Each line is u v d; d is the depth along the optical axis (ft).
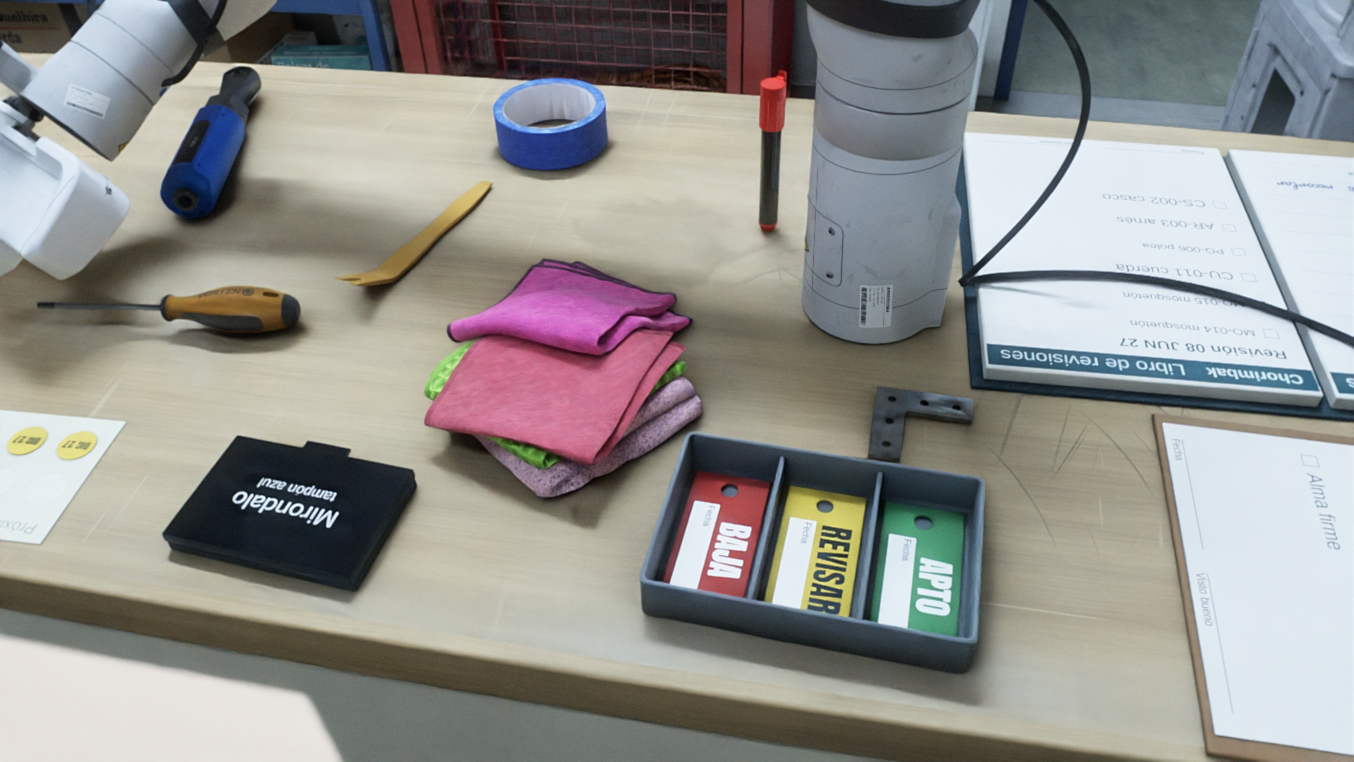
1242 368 2.152
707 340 2.334
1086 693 1.673
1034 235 2.513
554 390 2.060
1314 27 6.399
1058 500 1.969
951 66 1.843
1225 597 1.778
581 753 1.941
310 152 2.984
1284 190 2.631
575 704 1.802
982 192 2.654
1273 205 2.583
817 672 1.718
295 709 2.054
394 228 2.689
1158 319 2.274
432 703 1.919
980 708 1.660
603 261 2.559
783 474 1.980
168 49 2.439
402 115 3.125
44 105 2.319
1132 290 2.349
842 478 1.969
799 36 8.526
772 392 2.206
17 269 2.611
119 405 2.232
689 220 2.677
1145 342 2.220
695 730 1.798
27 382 2.295
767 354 2.294
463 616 1.817
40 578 1.897
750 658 1.741
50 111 2.320
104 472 2.088
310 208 2.770
